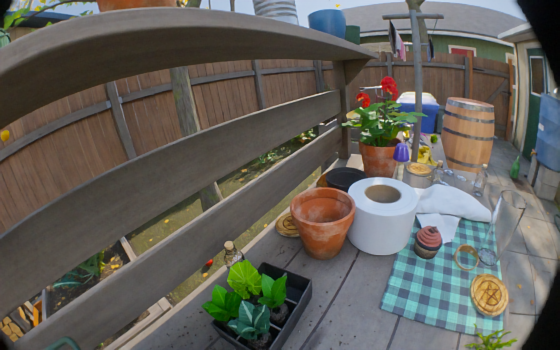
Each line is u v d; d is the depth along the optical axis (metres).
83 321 0.188
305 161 0.591
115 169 0.225
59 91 0.136
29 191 1.237
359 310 0.285
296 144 3.913
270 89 3.795
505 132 2.474
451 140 1.648
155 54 0.169
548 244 0.549
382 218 0.337
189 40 0.159
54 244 0.165
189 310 0.335
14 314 0.485
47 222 0.158
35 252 0.143
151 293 0.282
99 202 0.212
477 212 0.347
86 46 0.083
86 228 0.200
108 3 0.106
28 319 0.686
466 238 0.329
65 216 0.178
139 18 0.096
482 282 0.220
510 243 0.883
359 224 0.382
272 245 0.470
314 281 0.360
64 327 0.161
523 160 1.730
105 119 1.818
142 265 0.268
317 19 0.393
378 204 0.362
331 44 0.306
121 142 2.014
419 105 0.879
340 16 0.380
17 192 1.118
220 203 0.386
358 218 0.380
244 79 3.256
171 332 0.292
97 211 0.211
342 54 0.469
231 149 0.372
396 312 0.258
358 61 0.634
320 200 0.447
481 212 0.340
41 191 1.354
